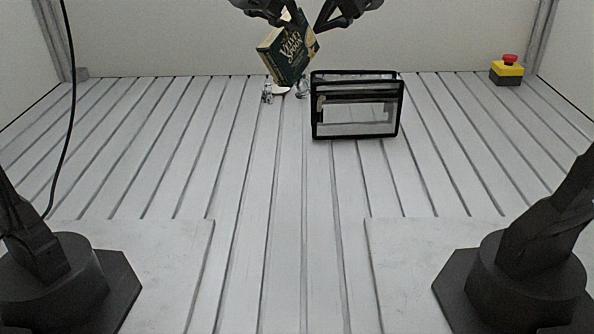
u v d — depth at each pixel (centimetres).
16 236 49.0
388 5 123.5
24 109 117.2
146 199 82.6
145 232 72.5
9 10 111.7
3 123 109.1
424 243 68.7
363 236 72.5
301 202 80.8
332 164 93.5
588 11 106.0
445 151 94.6
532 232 46.9
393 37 128.5
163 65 134.6
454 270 62.6
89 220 75.5
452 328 54.9
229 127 106.5
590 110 105.7
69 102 121.6
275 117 110.5
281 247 70.8
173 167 91.9
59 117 114.1
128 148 99.1
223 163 94.9
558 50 118.9
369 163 91.3
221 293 63.6
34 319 52.1
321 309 60.3
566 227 47.9
